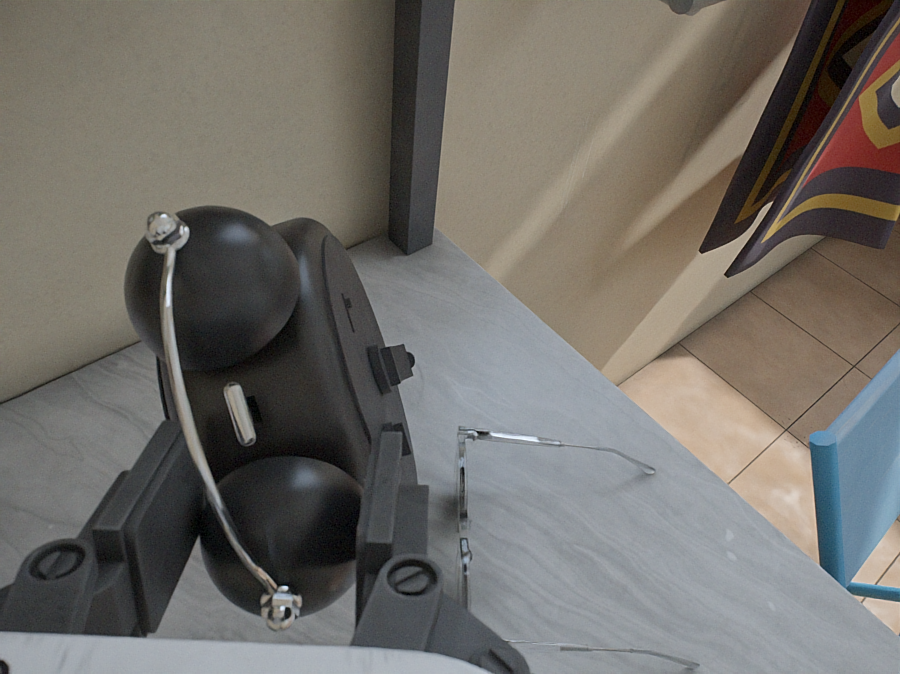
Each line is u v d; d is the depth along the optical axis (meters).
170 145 0.453
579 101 0.728
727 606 0.443
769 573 0.461
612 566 0.454
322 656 0.094
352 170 0.576
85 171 0.426
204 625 0.405
